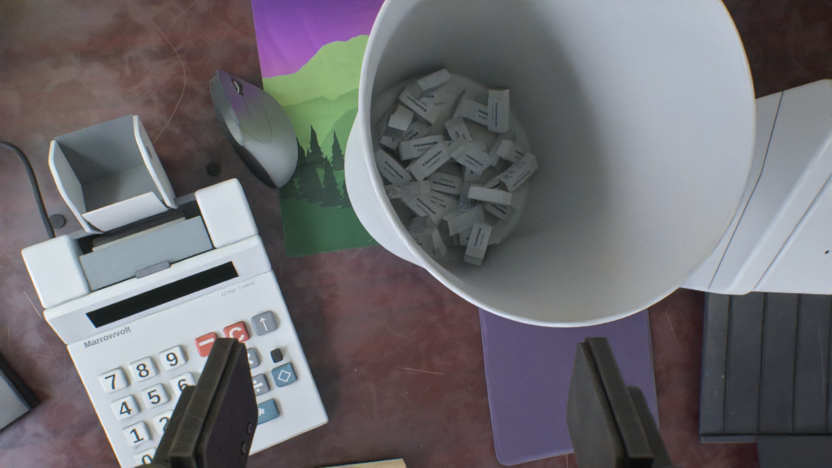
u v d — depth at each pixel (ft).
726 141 1.340
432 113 2.073
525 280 1.633
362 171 1.486
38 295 1.932
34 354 1.929
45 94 1.936
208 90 2.029
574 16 1.574
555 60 1.797
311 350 2.092
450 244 2.168
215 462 0.465
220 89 1.868
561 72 1.822
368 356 2.129
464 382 2.195
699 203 1.361
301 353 1.991
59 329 1.783
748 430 2.347
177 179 2.011
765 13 2.431
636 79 1.574
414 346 2.160
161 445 0.474
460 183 2.133
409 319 2.157
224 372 0.508
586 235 1.709
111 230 1.862
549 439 2.246
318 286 2.097
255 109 1.931
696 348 2.371
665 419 2.346
